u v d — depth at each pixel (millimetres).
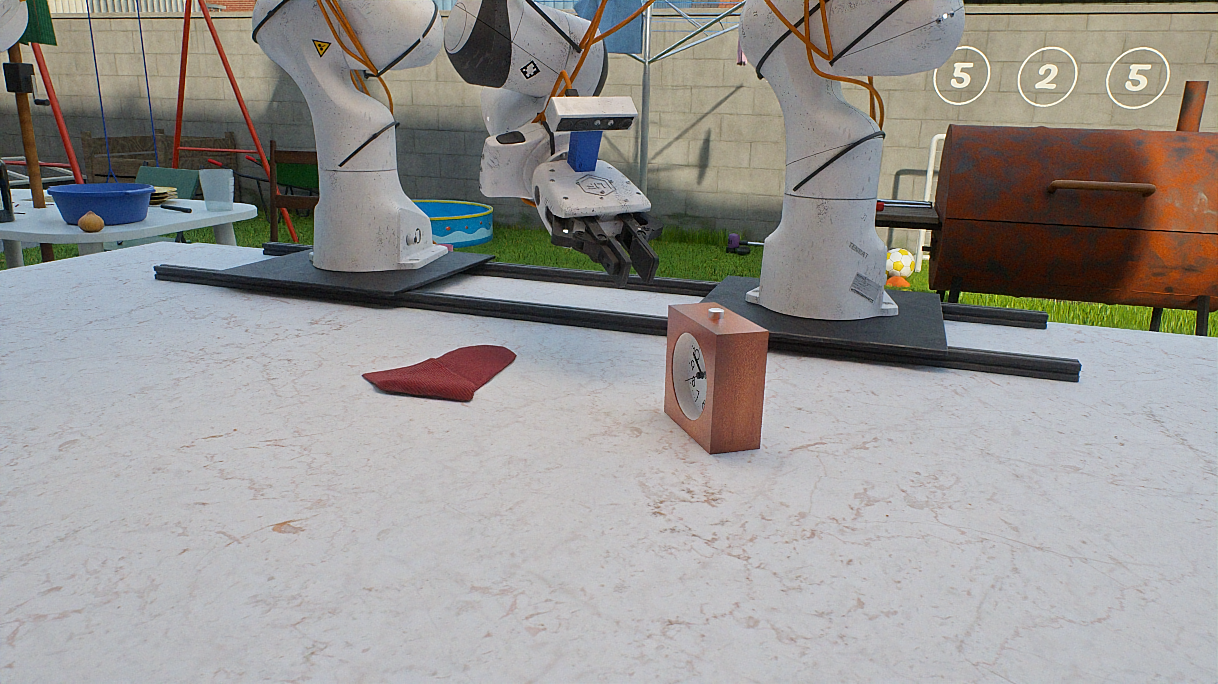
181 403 757
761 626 455
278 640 434
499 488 608
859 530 560
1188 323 4533
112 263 1352
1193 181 2519
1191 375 908
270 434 694
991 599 485
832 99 978
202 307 1093
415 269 1230
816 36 940
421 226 1305
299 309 1094
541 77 900
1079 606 480
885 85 6383
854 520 573
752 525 563
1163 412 794
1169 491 629
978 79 6188
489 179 895
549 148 901
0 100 8955
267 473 623
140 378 820
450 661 421
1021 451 696
